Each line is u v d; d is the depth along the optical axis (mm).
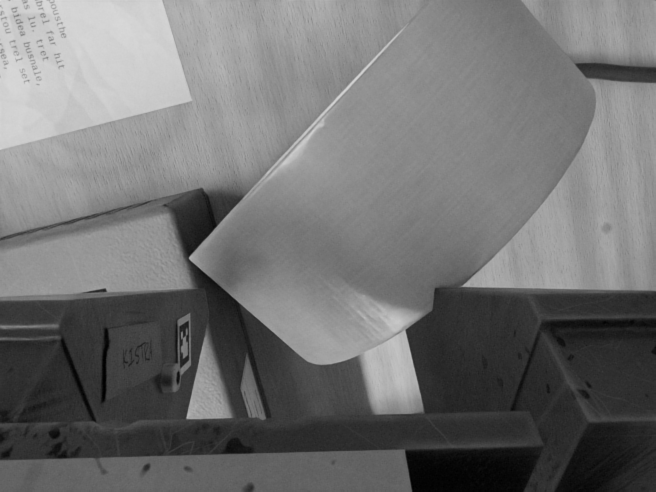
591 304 69
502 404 80
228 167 239
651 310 69
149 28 225
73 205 237
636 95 250
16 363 61
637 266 267
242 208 122
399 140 113
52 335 65
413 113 112
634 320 68
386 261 121
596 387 60
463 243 119
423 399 135
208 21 227
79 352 69
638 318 67
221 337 190
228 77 232
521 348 73
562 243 261
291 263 127
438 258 120
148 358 98
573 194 256
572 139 125
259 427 51
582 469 62
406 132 113
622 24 243
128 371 87
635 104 250
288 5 228
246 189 242
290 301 136
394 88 111
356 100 110
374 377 266
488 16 122
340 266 124
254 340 256
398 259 120
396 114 112
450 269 120
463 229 118
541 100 123
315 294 131
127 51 226
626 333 68
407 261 120
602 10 241
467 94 115
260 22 229
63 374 66
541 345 68
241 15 227
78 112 229
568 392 61
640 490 65
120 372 84
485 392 88
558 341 66
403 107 112
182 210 178
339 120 111
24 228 237
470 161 116
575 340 67
